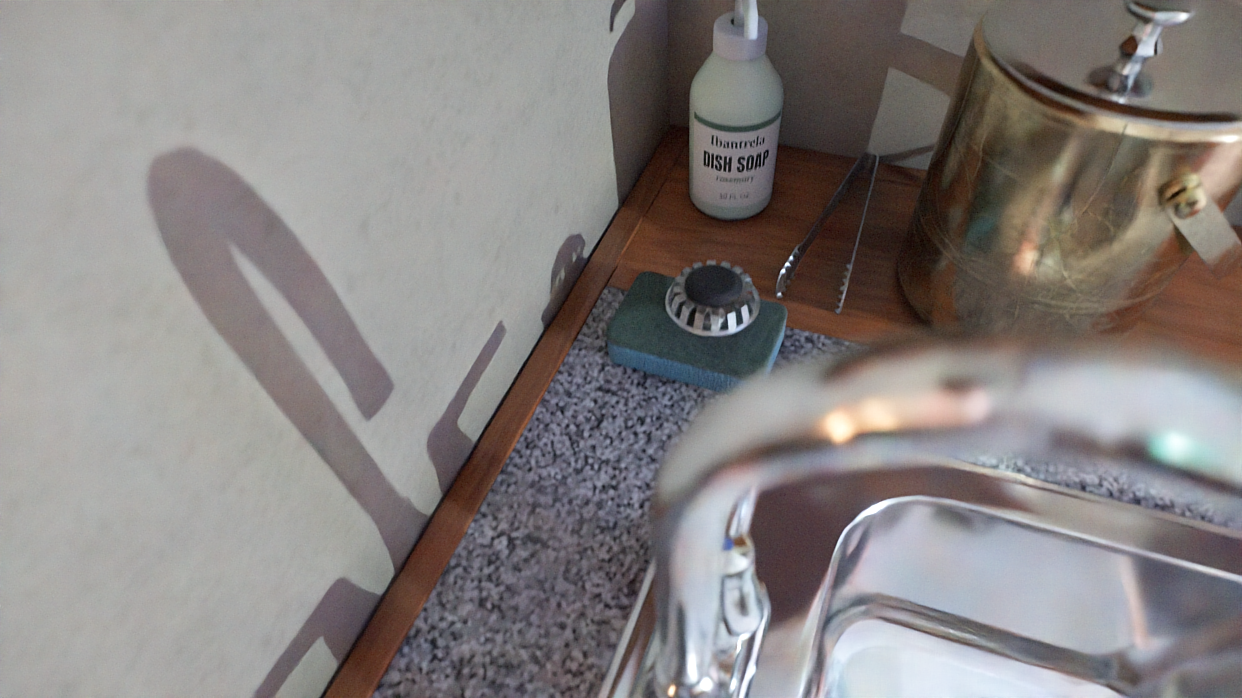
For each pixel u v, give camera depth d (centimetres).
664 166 55.1
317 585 30.1
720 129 45.3
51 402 17.8
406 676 33.1
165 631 23.1
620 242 50.0
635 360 42.6
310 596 29.9
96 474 19.4
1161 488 8.8
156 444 20.9
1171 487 8.7
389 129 26.8
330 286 26.0
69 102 16.4
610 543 36.8
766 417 10.7
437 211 31.1
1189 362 8.3
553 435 40.8
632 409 41.8
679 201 52.9
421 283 31.4
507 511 38.0
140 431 20.3
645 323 42.1
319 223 24.7
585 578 35.7
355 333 28.1
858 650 47.7
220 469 23.5
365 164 26.0
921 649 47.7
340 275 26.4
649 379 43.1
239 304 22.4
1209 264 35.2
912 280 44.6
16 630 18.5
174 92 18.6
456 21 28.8
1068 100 30.8
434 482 37.3
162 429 21.0
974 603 44.3
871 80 50.6
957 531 39.0
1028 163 33.5
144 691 23.0
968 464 38.7
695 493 12.8
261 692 28.5
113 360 19.0
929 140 52.7
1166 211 31.9
